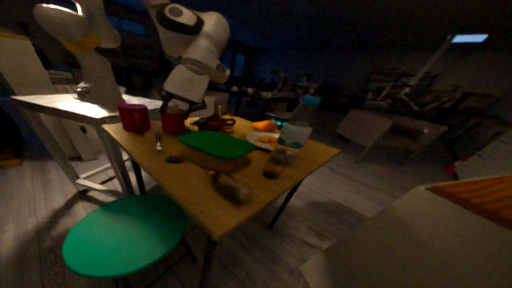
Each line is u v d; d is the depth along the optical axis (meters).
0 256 0.695
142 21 5.003
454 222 0.336
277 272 0.772
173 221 0.518
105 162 1.420
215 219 0.246
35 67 0.993
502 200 0.333
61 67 1.866
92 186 0.975
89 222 0.479
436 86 4.904
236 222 0.246
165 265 0.741
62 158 0.898
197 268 0.746
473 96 4.543
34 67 0.991
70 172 0.957
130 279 0.677
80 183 0.987
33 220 0.859
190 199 0.278
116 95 0.771
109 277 0.367
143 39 5.274
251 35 5.731
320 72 6.753
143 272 0.706
